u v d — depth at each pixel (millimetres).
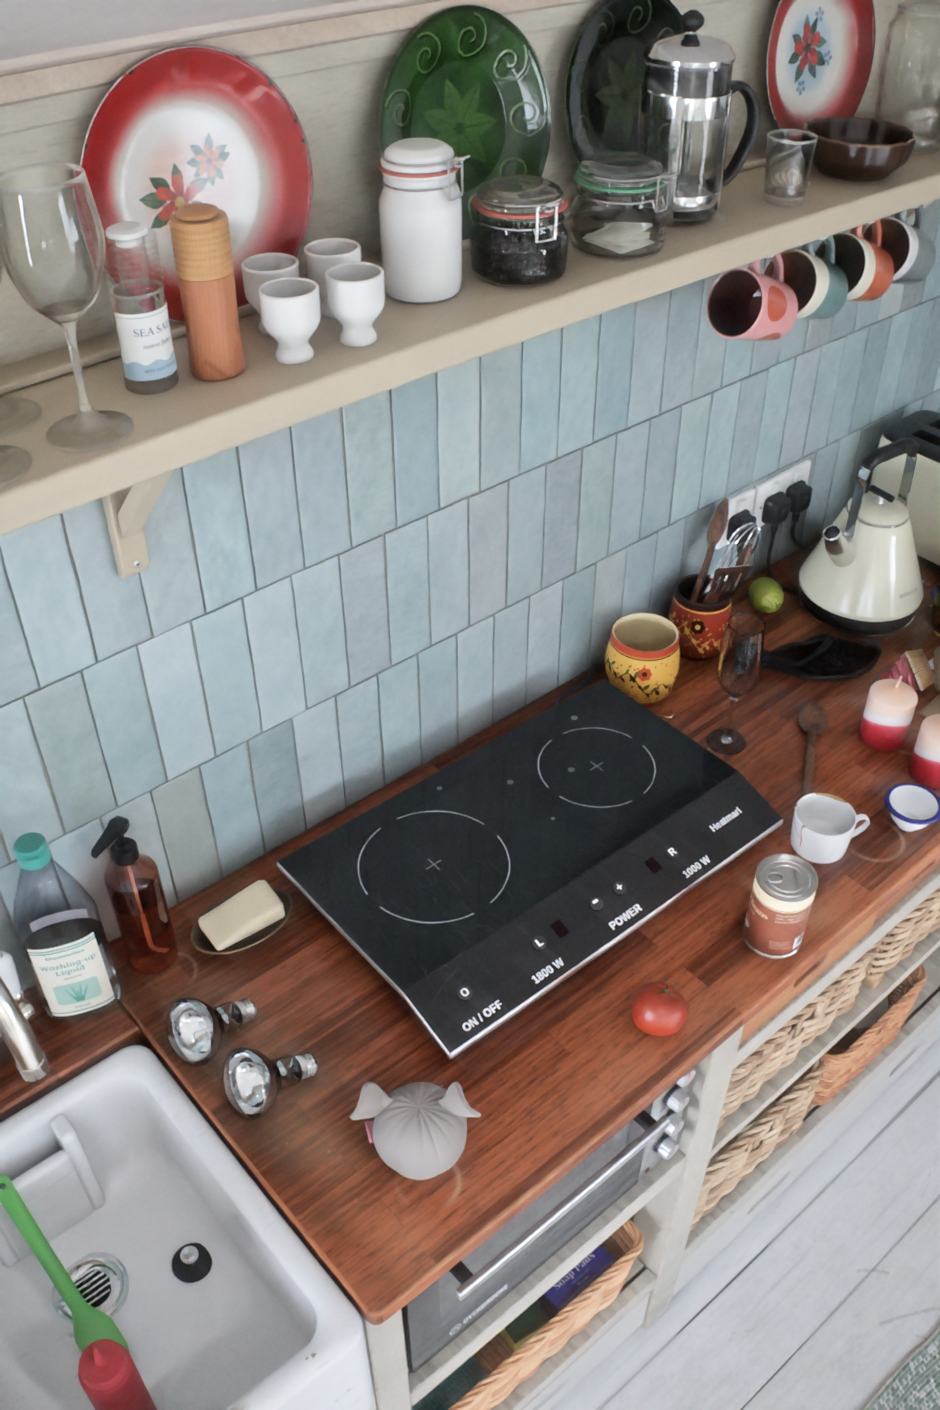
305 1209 1239
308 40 1069
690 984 1457
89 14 743
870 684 1894
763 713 1842
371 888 1493
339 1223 1227
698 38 1218
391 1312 1170
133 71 974
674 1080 1372
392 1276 1184
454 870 1515
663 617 1855
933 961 2327
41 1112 1331
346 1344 1138
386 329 1099
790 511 2052
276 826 1611
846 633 1983
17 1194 1283
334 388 1036
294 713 1524
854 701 1862
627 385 1634
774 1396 1915
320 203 1185
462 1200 1246
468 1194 1251
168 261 1086
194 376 1027
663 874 1531
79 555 1201
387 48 1135
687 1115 1576
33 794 1312
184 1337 1305
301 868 1519
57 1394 1256
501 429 1514
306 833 1657
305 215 1134
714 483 1895
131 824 1433
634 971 1473
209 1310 1329
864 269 1548
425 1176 1230
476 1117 1322
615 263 1229
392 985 1388
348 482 1392
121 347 981
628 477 1738
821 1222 2146
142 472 951
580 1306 1689
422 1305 1292
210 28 982
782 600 2013
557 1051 1386
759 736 1802
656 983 1401
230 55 1021
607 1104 1332
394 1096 1249
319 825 1668
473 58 1198
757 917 1460
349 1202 1245
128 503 1145
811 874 1448
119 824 1342
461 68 1196
